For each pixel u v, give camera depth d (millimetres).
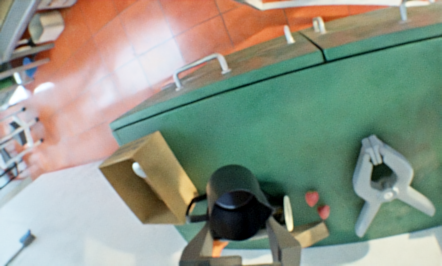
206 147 382
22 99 2072
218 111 339
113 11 1209
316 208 382
